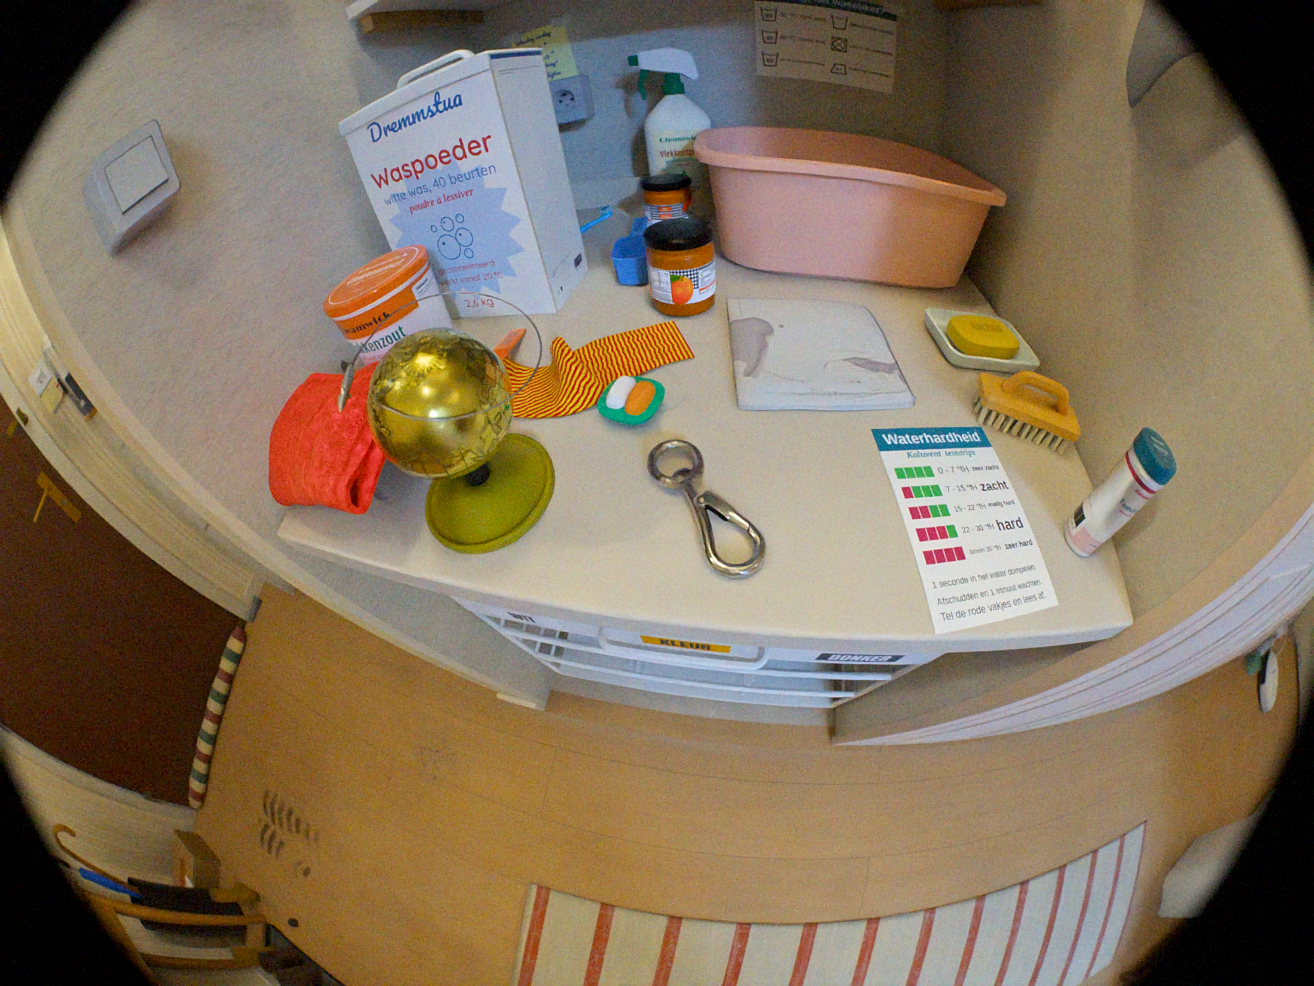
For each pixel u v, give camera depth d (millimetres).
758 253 400
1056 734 667
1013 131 239
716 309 386
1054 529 204
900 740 642
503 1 331
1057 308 256
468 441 182
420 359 165
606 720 949
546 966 545
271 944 390
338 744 917
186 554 930
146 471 633
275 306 275
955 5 192
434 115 250
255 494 281
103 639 498
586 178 607
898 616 197
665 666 925
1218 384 79
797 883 642
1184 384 113
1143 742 498
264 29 113
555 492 276
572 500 270
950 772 717
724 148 464
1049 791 578
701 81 445
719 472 269
